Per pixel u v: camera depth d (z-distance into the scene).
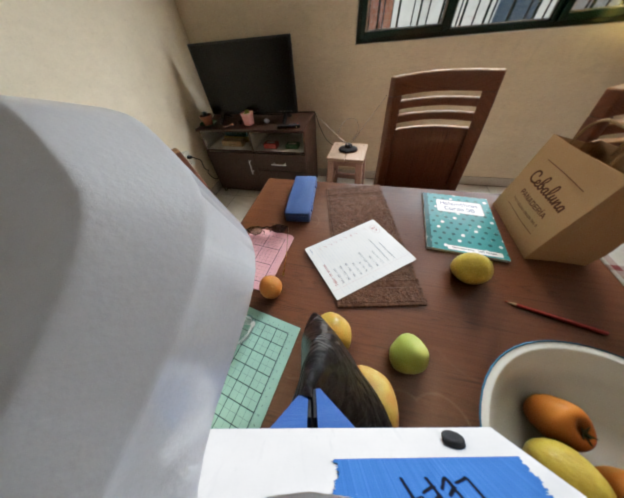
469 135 0.877
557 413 0.252
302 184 0.681
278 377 0.350
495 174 1.713
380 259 0.490
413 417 0.304
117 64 1.137
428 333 0.378
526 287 0.420
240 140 1.694
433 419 0.301
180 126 1.574
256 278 0.487
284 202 0.680
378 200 0.639
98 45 1.049
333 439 0.064
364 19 1.266
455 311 0.400
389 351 0.347
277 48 1.254
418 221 0.570
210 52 1.357
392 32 1.277
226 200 1.980
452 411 0.305
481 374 0.331
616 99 0.532
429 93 1.429
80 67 0.995
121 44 1.142
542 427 0.259
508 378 0.294
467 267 0.405
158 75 1.362
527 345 0.298
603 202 0.345
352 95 1.549
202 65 1.426
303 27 1.338
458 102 0.846
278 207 0.665
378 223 0.572
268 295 0.421
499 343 0.358
